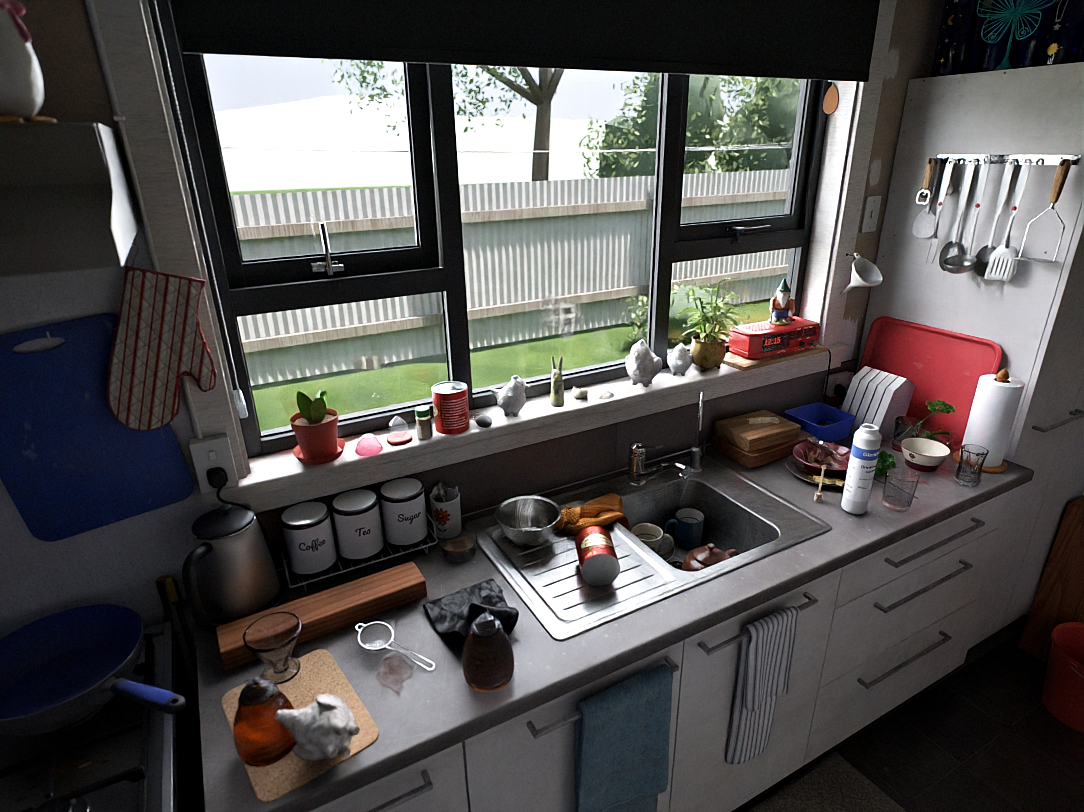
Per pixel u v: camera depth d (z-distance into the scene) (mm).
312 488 1436
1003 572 2188
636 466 1801
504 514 1609
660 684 1274
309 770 1005
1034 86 1694
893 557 1679
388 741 1055
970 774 1987
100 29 1026
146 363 1177
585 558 1398
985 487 1786
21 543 1229
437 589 1416
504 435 1641
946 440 2034
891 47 1898
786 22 1649
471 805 1195
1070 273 1713
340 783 992
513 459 1715
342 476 1462
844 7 1725
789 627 1452
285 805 957
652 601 1359
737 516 1734
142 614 1386
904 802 1907
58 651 1242
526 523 1640
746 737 1547
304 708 1015
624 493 1786
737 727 1527
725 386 1980
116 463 1250
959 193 1909
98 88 1063
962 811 1878
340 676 1184
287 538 1385
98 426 1214
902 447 1893
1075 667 2051
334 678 1179
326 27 1164
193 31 1073
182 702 1015
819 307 2144
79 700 1062
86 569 1301
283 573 1480
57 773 1059
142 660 1293
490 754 1173
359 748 1040
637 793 1361
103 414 1212
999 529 1957
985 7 2037
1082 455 2182
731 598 1370
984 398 1821
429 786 1075
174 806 1005
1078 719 2108
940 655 2058
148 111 1090
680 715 1437
